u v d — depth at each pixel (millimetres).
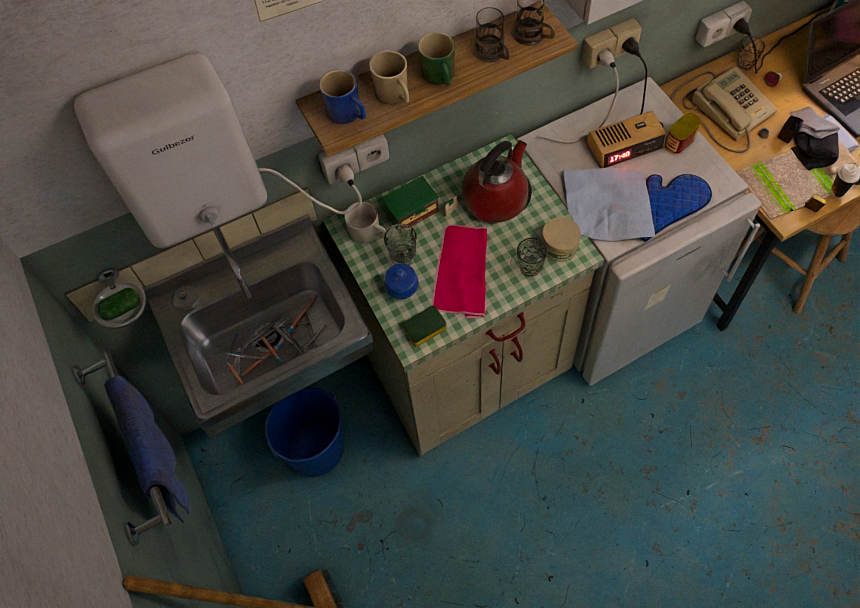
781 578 2659
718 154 2518
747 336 3107
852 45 2792
